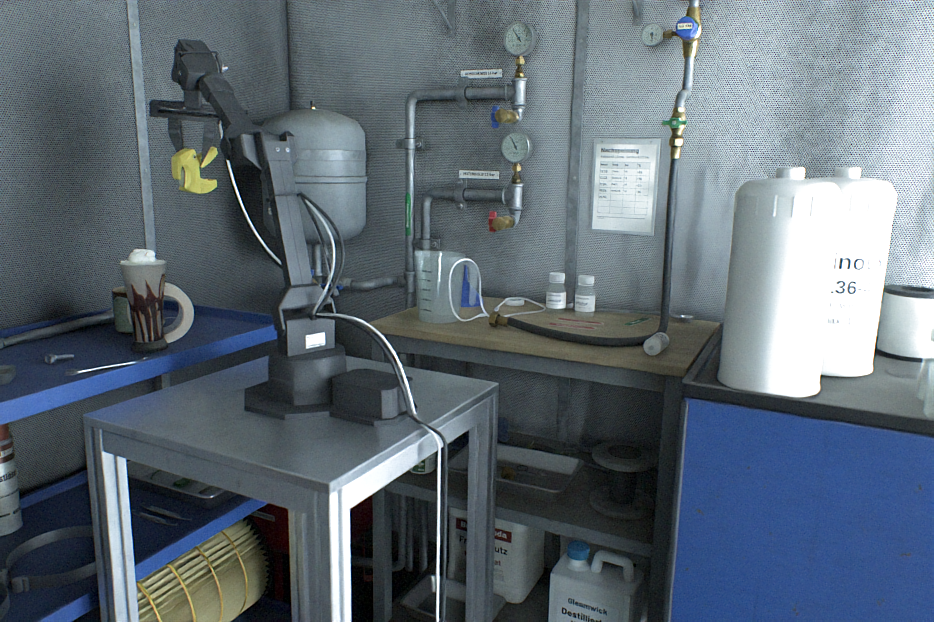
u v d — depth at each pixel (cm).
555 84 181.9
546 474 174.4
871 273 104.4
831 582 95.6
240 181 203.9
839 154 157.3
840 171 106.6
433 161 200.8
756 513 98.2
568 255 188.0
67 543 138.5
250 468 95.7
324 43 209.6
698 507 101.6
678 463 101.4
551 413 198.7
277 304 115.1
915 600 91.5
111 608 116.7
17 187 148.6
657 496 143.1
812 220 92.4
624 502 158.9
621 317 177.0
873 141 154.1
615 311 179.5
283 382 114.6
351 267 219.5
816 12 154.5
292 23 213.2
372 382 112.2
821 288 95.1
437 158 200.1
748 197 95.9
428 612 179.4
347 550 94.5
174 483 161.2
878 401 97.2
